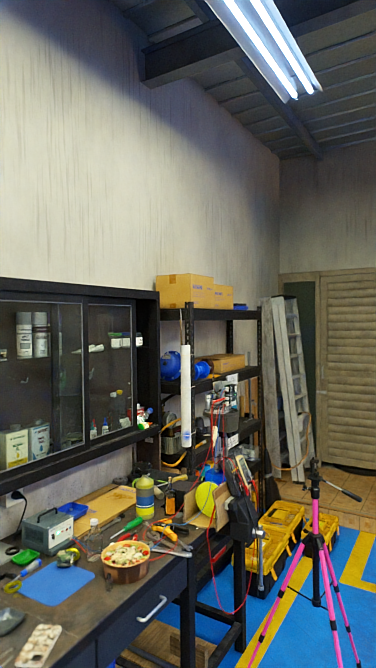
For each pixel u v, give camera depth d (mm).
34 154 2088
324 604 2762
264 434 4643
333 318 4713
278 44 2296
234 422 2113
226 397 2120
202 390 2845
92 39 2422
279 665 2288
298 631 2529
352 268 4634
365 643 2439
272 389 4448
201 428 3157
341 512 3777
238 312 3319
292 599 2810
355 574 3079
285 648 2402
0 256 1933
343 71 3293
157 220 2954
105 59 2511
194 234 3378
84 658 1355
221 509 1988
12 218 1985
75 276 2314
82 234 2357
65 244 2254
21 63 2029
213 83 3422
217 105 3692
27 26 2058
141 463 2101
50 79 2172
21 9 2031
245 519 2016
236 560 2362
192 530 1977
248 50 2340
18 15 2017
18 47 2016
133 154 2730
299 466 4331
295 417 4334
